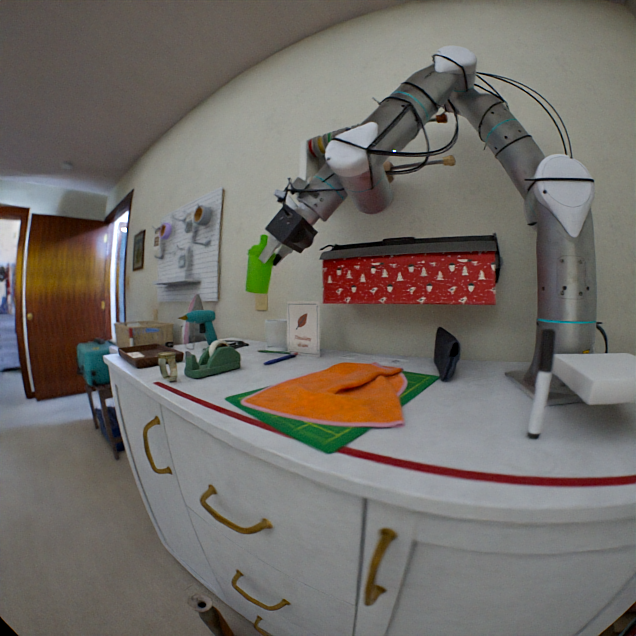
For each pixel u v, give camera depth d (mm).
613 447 173
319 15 784
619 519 101
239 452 317
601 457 167
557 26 397
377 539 223
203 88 1225
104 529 654
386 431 319
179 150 1451
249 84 1120
